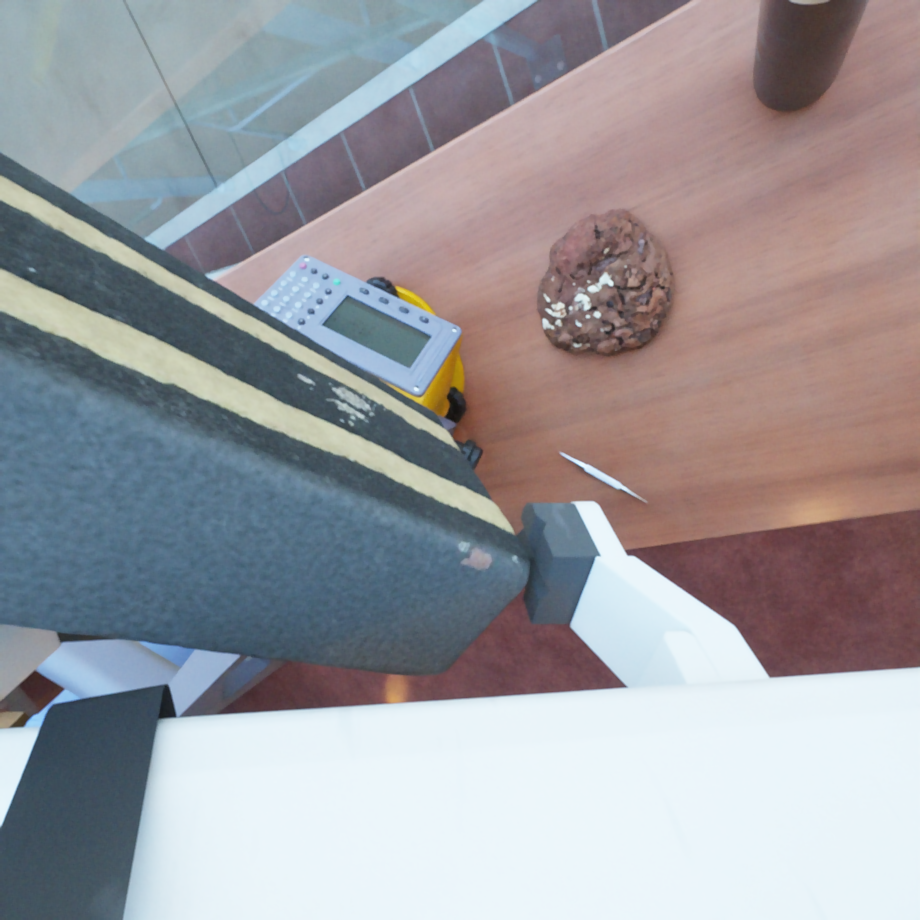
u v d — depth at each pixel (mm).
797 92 276
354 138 1310
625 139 342
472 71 1162
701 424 407
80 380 53
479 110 1191
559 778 56
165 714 64
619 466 445
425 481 98
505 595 102
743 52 304
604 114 340
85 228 81
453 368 376
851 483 389
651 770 58
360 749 56
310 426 82
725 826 55
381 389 124
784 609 1644
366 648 94
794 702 68
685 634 84
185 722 57
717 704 67
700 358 386
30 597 62
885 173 307
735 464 412
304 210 1438
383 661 98
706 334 377
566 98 343
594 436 441
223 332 86
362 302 362
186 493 62
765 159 322
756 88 299
